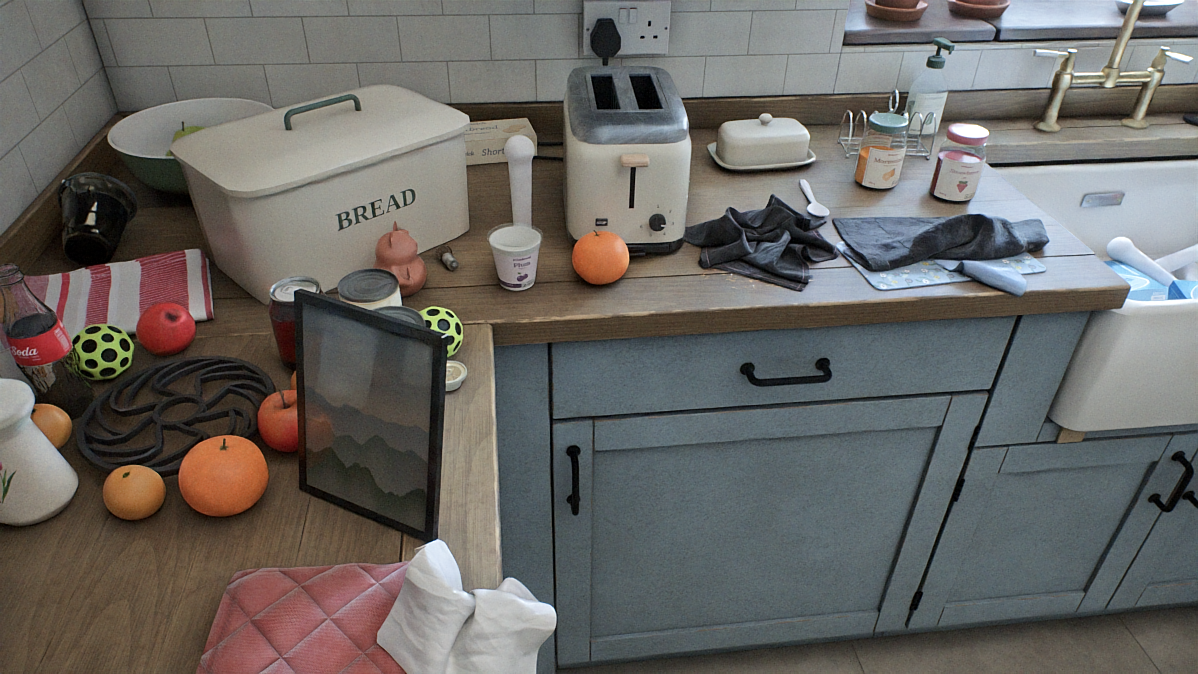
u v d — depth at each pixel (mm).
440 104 1176
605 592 1469
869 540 1479
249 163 993
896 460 1368
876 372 1238
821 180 1419
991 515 1481
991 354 1247
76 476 803
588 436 1239
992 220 1188
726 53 1529
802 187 1383
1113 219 1655
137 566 739
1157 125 1652
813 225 1263
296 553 754
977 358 1248
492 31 1454
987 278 1143
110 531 771
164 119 1372
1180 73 1669
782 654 1732
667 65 1527
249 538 767
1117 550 1573
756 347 1182
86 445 830
